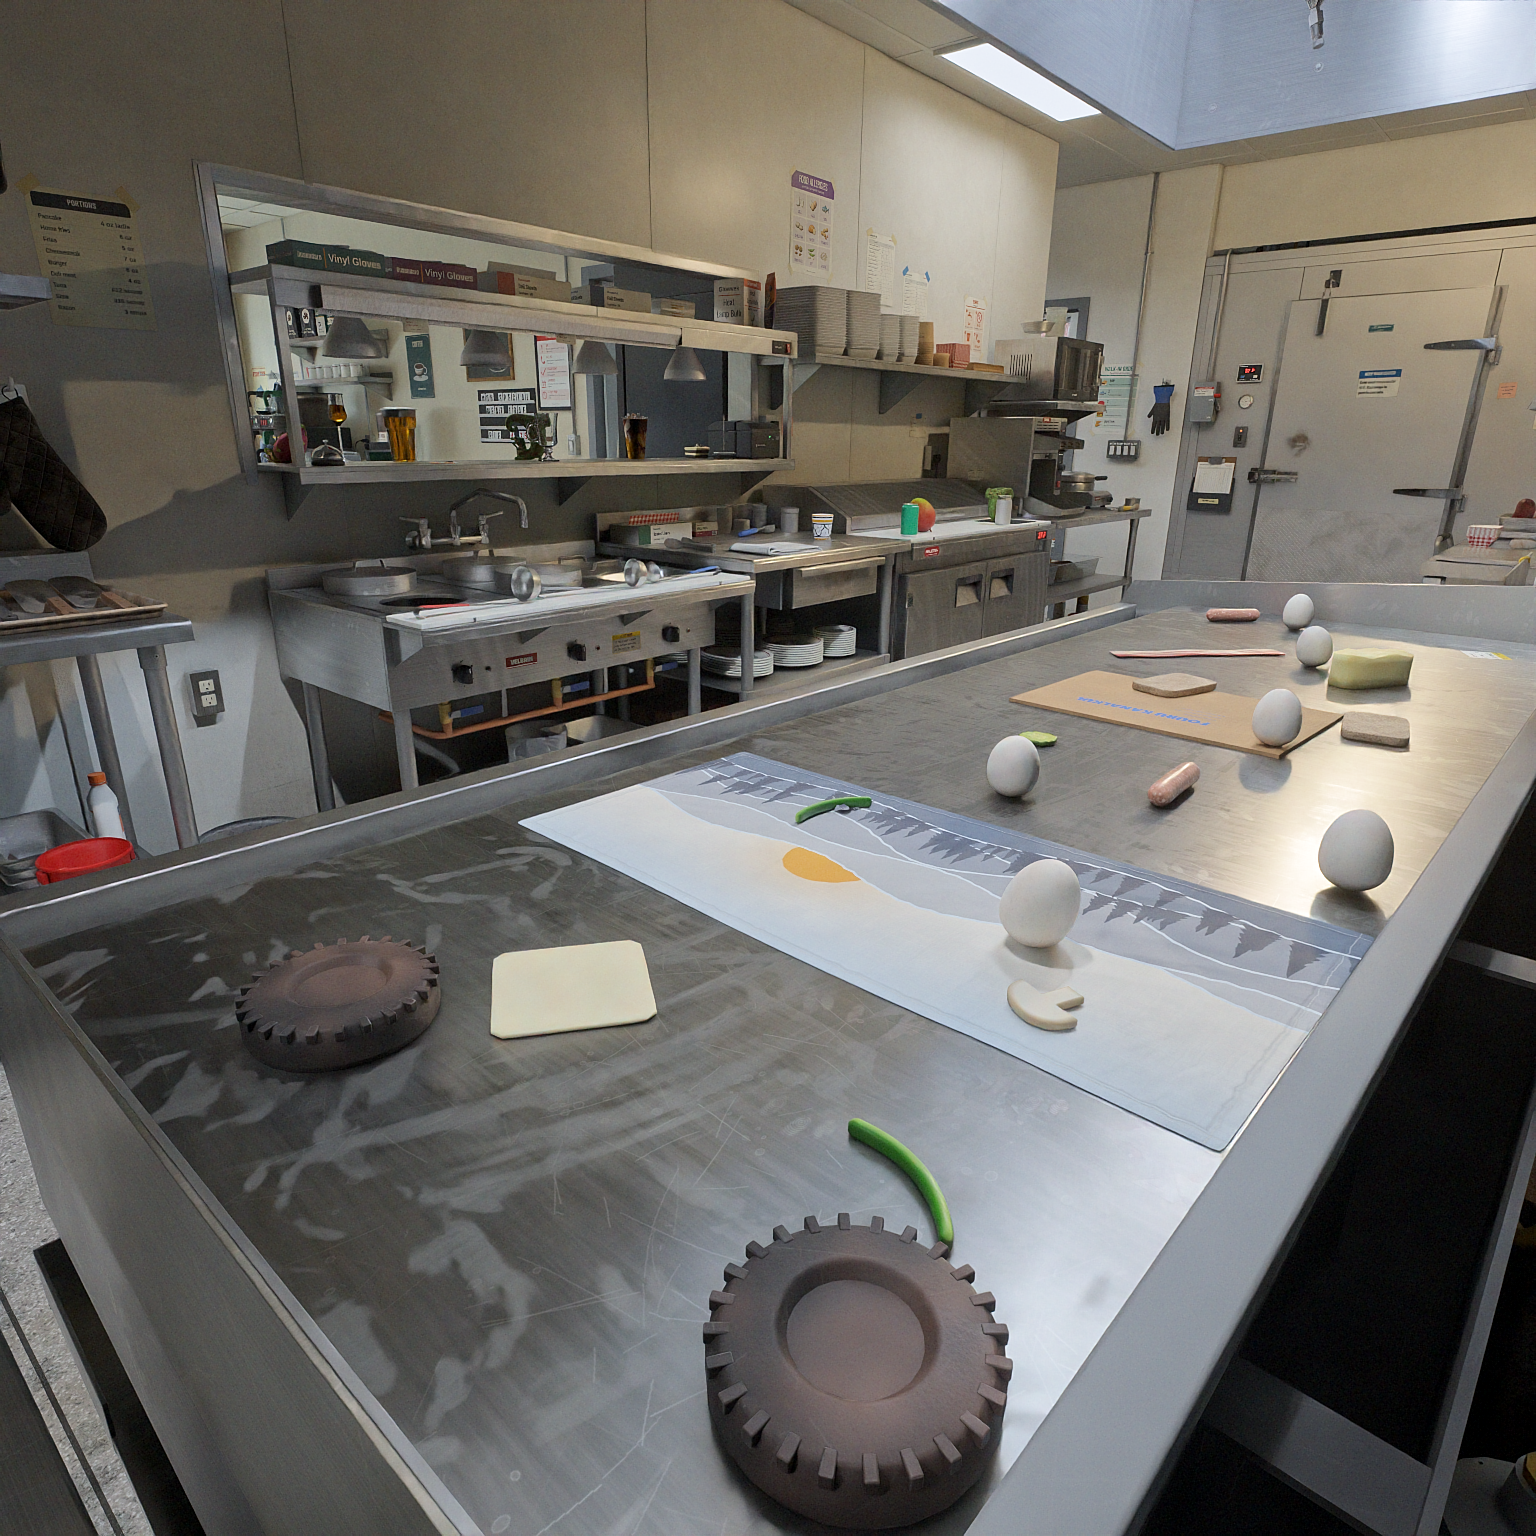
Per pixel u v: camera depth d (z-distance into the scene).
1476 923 1.097
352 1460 0.224
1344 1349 0.603
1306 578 5.760
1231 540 6.066
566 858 0.702
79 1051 0.372
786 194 3.819
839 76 3.898
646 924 0.609
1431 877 0.452
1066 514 4.721
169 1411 0.494
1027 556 4.393
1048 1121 0.436
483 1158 0.411
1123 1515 0.183
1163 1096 0.453
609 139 3.164
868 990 0.537
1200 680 1.183
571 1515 0.275
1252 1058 0.481
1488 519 5.213
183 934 0.591
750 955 0.573
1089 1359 0.214
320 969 0.515
